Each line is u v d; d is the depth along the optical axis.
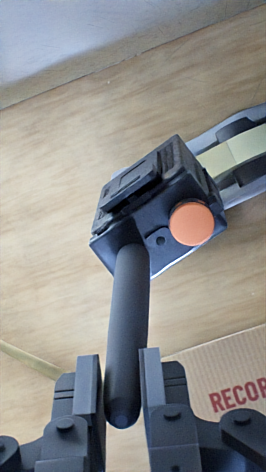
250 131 0.609
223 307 0.684
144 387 0.244
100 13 0.650
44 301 0.723
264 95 0.677
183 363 0.677
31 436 0.725
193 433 0.219
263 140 0.609
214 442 0.222
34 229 0.726
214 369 0.671
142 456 0.700
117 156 0.708
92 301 0.712
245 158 0.608
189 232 0.376
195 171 0.430
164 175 0.400
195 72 0.691
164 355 0.696
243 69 0.681
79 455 0.215
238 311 0.680
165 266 0.391
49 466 0.204
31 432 0.725
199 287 0.689
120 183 0.440
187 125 0.693
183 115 0.693
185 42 0.694
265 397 0.660
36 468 0.204
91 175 0.713
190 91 0.692
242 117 0.630
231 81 0.684
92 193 0.713
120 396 0.246
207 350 0.672
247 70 0.680
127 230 0.387
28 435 0.726
